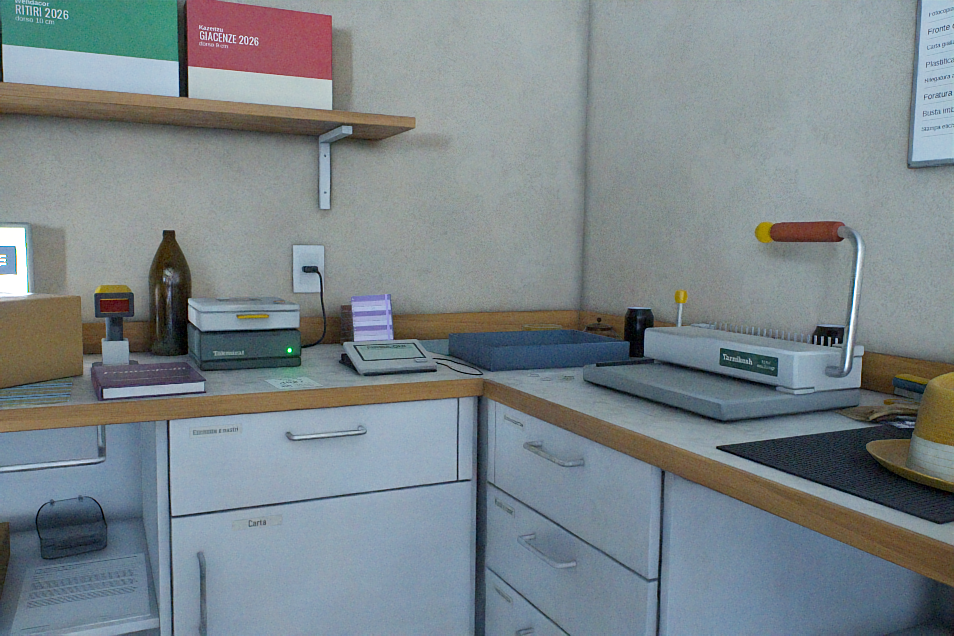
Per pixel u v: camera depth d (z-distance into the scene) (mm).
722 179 1822
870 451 923
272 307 1627
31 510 1756
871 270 1479
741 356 1324
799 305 1633
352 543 1467
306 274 1996
